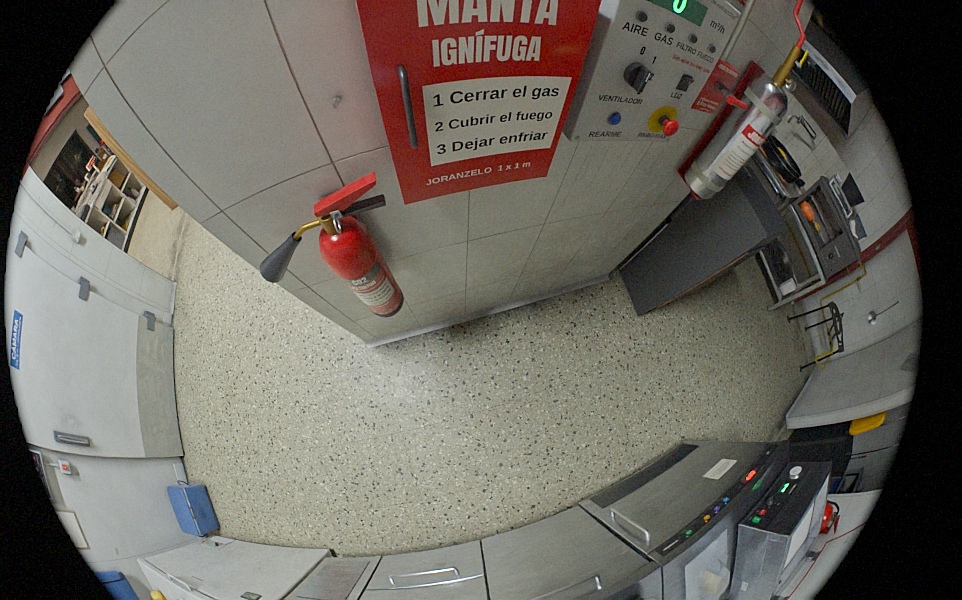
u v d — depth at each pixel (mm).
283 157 363
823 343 1288
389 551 1123
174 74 133
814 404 982
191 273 1670
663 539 540
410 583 726
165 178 258
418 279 967
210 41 131
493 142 354
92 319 625
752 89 280
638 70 256
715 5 110
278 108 281
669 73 264
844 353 923
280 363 1467
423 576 774
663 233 1193
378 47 187
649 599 332
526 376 1470
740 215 703
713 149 502
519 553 826
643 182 732
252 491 1178
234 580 525
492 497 1252
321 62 247
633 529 688
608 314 1585
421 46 199
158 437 992
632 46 226
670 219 1115
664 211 975
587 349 1516
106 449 468
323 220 420
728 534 410
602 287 1642
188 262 1707
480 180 426
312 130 342
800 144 962
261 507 1147
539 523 1037
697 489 692
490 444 1351
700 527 479
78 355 448
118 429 644
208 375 1410
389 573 812
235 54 171
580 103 337
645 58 243
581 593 469
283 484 1221
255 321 1549
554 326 1560
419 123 294
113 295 885
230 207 398
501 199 671
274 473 1239
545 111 315
